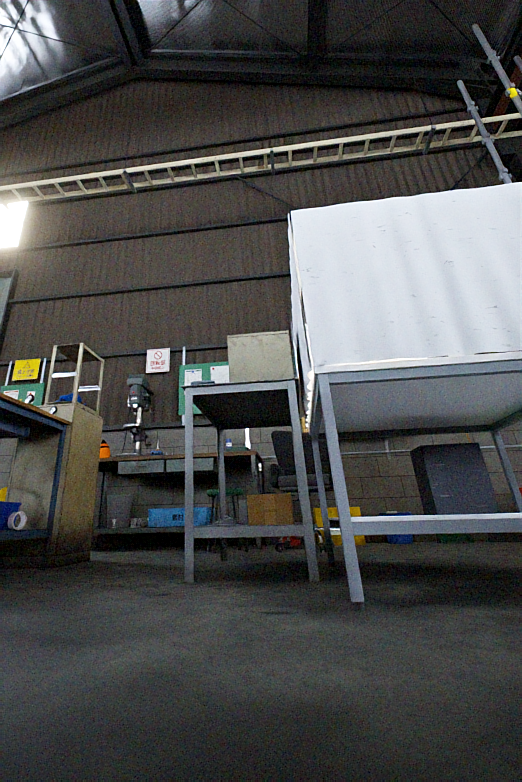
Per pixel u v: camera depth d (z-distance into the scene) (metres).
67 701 0.673
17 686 0.741
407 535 4.166
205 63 8.553
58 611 1.366
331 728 0.566
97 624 1.178
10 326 6.611
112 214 7.412
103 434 5.471
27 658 0.894
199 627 1.117
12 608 1.434
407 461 4.757
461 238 1.760
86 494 3.244
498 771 0.463
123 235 7.012
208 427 5.295
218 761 0.495
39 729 0.583
